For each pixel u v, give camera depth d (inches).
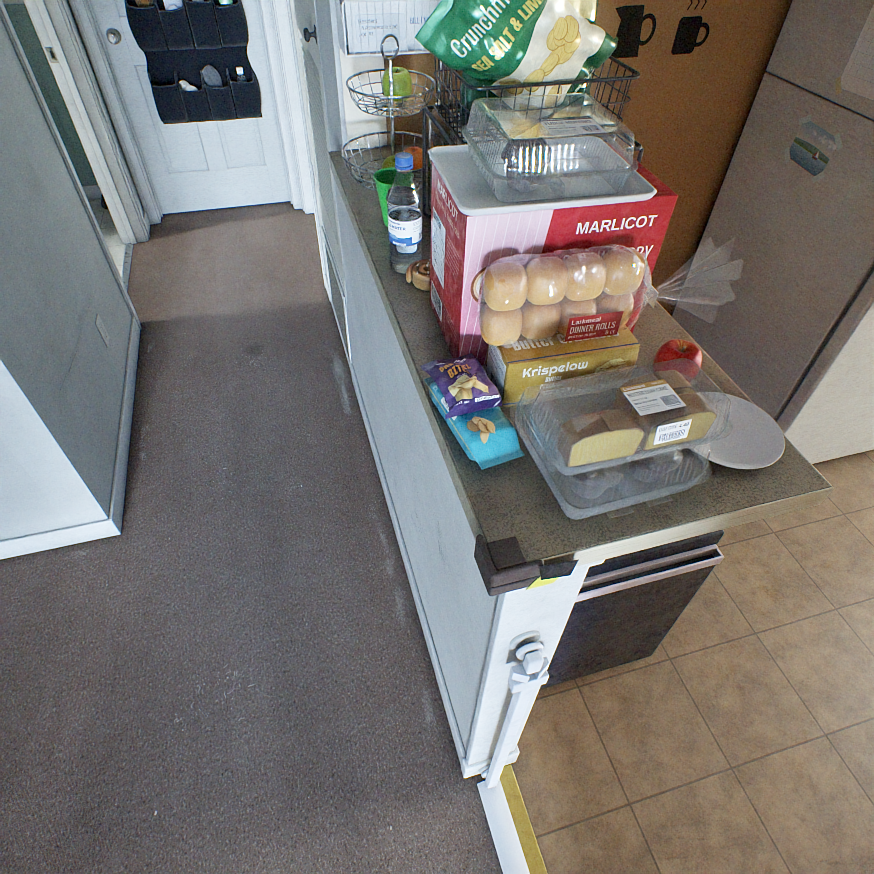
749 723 64.54
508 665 40.76
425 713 64.46
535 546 28.65
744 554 79.44
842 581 76.95
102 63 114.67
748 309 81.29
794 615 73.47
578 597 48.96
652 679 67.58
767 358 79.66
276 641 69.66
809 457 86.68
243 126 132.61
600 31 35.61
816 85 65.53
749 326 81.70
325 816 57.68
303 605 72.89
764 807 59.08
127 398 94.02
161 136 129.78
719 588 75.82
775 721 64.75
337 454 90.16
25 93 77.83
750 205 77.55
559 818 58.00
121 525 80.16
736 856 56.21
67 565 76.02
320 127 80.86
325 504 83.59
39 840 55.90
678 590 54.75
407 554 74.41
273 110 131.95
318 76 71.66
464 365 34.17
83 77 108.81
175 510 82.31
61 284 77.01
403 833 56.86
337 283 97.46
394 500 77.96
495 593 28.44
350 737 62.63
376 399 75.93
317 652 68.86
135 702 64.61
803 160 68.66
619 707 65.36
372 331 66.97
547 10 33.54
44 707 64.07
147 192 133.31
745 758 62.12
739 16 67.40
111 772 59.91
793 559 79.08
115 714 63.72
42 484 70.01
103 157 118.44
